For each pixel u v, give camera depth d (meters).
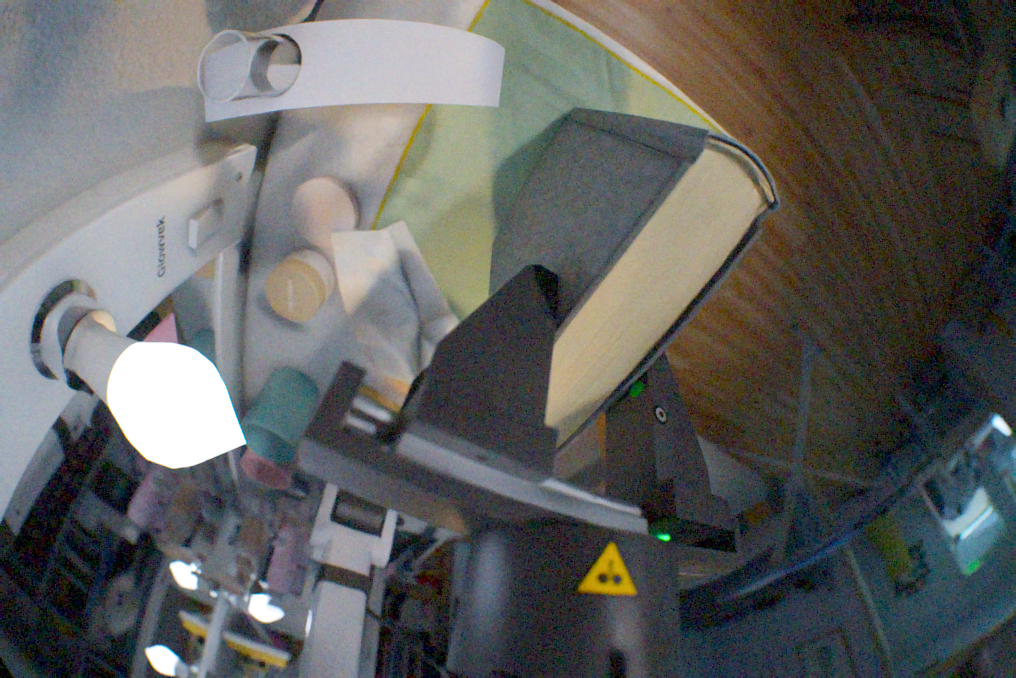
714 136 0.085
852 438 2.161
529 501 0.078
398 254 0.327
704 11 0.706
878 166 0.936
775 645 1.696
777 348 1.472
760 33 0.723
